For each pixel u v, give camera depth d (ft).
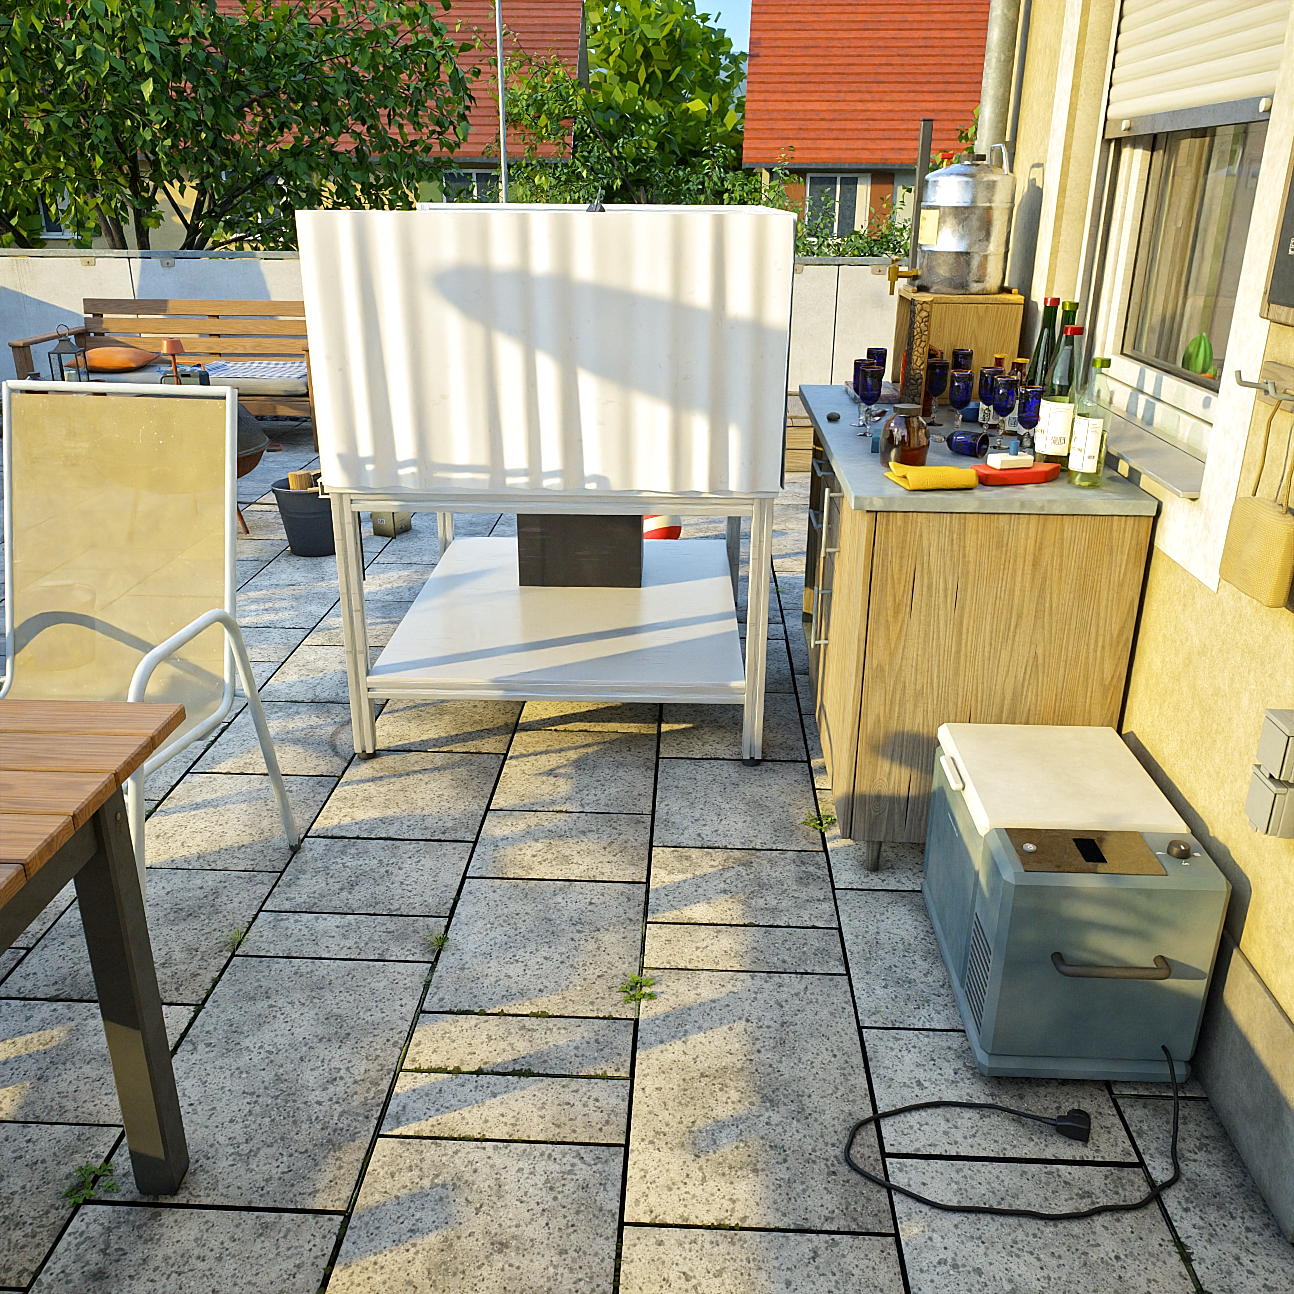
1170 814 6.421
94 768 4.582
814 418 9.635
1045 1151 5.918
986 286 9.841
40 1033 6.686
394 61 38.805
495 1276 5.218
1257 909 5.848
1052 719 7.695
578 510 9.042
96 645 7.804
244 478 19.289
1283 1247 5.390
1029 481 7.448
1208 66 7.266
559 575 11.751
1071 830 6.240
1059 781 6.769
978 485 7.424
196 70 36.693
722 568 12.408
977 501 7.146
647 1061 6.506
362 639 9.482
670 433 8.671
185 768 9.715
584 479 8.898
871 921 7.762
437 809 9.112
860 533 7.505
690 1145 5.940
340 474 8.853
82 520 7.724
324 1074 6.392
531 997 7.013
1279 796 5.342
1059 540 7.248
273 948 7.444
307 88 40.741
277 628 12.794
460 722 10.587
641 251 8.245
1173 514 6.970
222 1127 6.027
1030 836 6.179
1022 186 10.429
